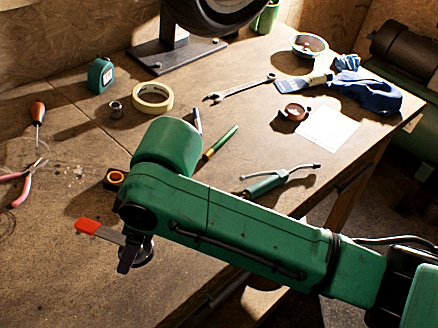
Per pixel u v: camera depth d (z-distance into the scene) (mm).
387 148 2531
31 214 829
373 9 2271
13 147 934
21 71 1058
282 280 476
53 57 1097
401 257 443
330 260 456
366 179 1450
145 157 484
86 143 972
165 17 1201
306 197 955
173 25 1193
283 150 1047
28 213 829
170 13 965
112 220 843
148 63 1185
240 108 1133
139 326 714
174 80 1175
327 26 2069
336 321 1762
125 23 1196
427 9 2110
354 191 1450
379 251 2026
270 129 1093
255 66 1275
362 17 2295
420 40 1928
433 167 1998
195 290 769
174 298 754
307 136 1093
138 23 1228
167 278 777
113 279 762
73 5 1058
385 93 1210
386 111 1188
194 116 1070
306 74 1283
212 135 1048
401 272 443
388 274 449
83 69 1149
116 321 715
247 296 1524
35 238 796
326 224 1599
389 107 1205
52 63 1104
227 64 1262
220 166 982
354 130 1135
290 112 1117
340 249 462
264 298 1528
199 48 1271
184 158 487
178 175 475
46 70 1103
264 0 1109
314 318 1756
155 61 1196
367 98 1208
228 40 1351
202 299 926
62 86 1091
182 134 499
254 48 1341
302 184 980
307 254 456
